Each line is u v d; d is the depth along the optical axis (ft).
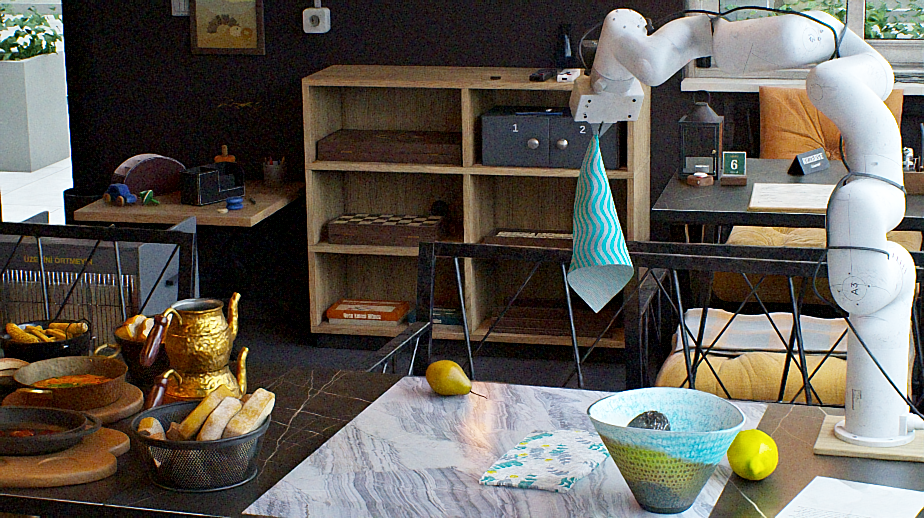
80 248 15.225
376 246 20.553
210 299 10.512
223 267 21.873
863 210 9.517
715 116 17.262
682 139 17.169
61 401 10.626
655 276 13.988
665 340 16.020
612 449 9.034
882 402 9.933
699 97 20.448
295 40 21.381
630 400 9.433
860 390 9.960
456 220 21.382
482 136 20.061
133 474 9.831
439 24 20.946
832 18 10.121
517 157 19.981
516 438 10.280
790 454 9.962
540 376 19.826
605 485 9.550
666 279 15.729
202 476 9.507
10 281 15.601
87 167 22.337
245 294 22.223
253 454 9.646
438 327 20.673
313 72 21.415
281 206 20.692
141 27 21.783
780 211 15.803
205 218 19.913
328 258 21.164
